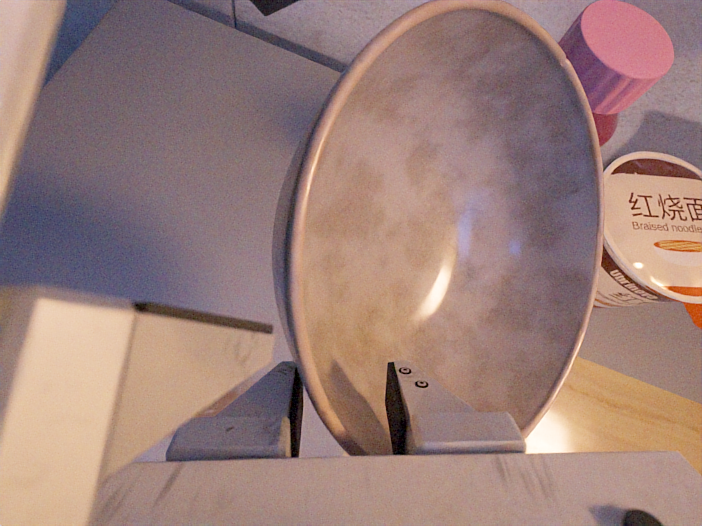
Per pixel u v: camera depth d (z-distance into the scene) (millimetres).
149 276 365
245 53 465
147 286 362
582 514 73
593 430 386
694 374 425
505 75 150
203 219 391
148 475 78
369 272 172
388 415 131
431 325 190
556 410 387
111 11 453
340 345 156
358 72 93
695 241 347
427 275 192
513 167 183
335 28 456
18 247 355
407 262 185
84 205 376
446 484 78
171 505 72
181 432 94
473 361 184
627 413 398
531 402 167
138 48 443
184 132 419
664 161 378
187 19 467
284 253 92
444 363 182
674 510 75
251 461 81
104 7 542
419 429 97
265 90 453
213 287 371
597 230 176
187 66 446
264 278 382
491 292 196
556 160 174
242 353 69
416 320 187
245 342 69
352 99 126
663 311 444
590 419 389
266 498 74
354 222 164
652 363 421
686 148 448
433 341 187
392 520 71
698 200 364
